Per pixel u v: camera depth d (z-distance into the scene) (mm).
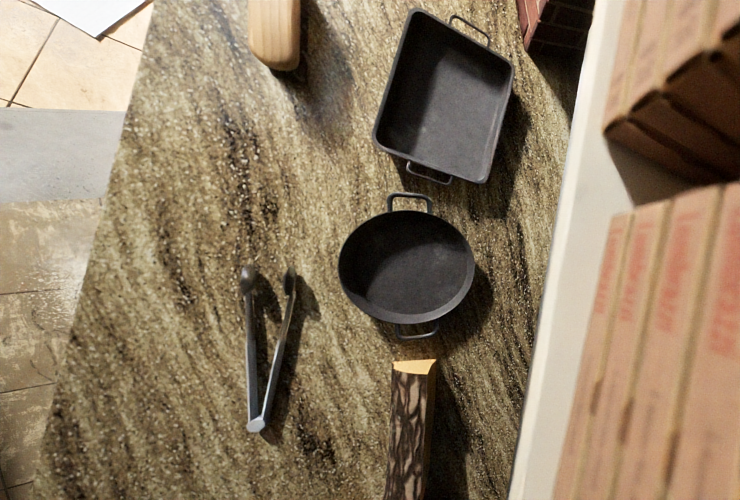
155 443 453
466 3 652
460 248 659
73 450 416
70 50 895
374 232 579
